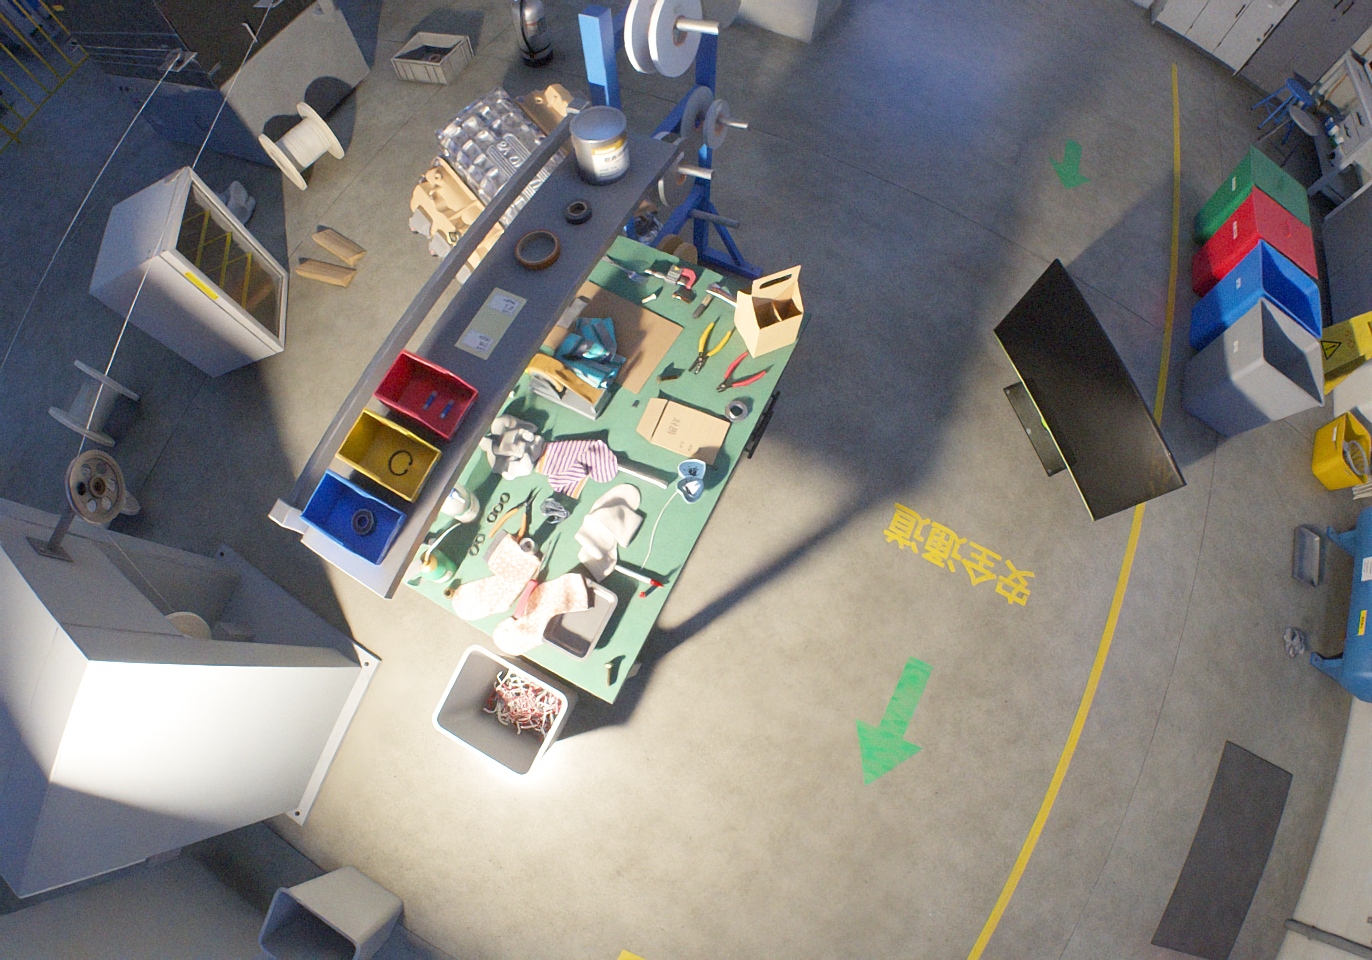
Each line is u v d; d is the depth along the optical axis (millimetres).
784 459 2322
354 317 2466
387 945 1819
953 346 2466
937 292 2535
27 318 2522
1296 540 2254
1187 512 2301
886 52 2993
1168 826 1954
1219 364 2172
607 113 1046
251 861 1867
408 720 2049
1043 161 2801
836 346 2449
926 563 2230
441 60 2926
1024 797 2005
